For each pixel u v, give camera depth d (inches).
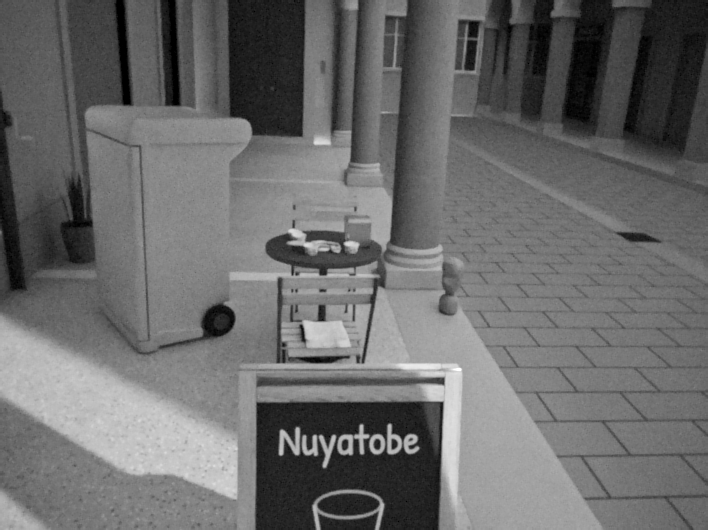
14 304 161.54
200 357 138.19
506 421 118.93
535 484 101.30
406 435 62.00
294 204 151.69
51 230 195.73
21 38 174.15
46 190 193.11
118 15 277.29
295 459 61.17
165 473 99.70
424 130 173.07
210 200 138.42
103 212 144.75
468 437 113.23
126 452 104.42
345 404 61.08
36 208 185.89
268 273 193.56
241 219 255.55
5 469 98.83
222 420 114.85
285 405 60.51
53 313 157.25
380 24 312.26
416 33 166.66
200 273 142.08
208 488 96.74
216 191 138.67
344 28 457.95
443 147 177.05
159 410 117.08
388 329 157.31
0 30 161.85
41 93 188.26
